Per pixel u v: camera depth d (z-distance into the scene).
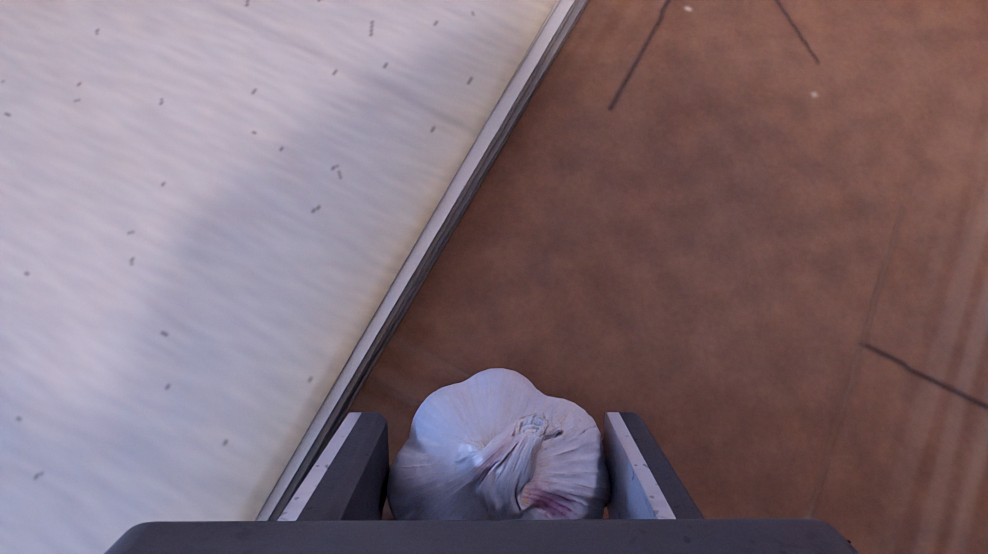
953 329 0.171
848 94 0.196
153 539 0.072
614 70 0.197
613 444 0.130
